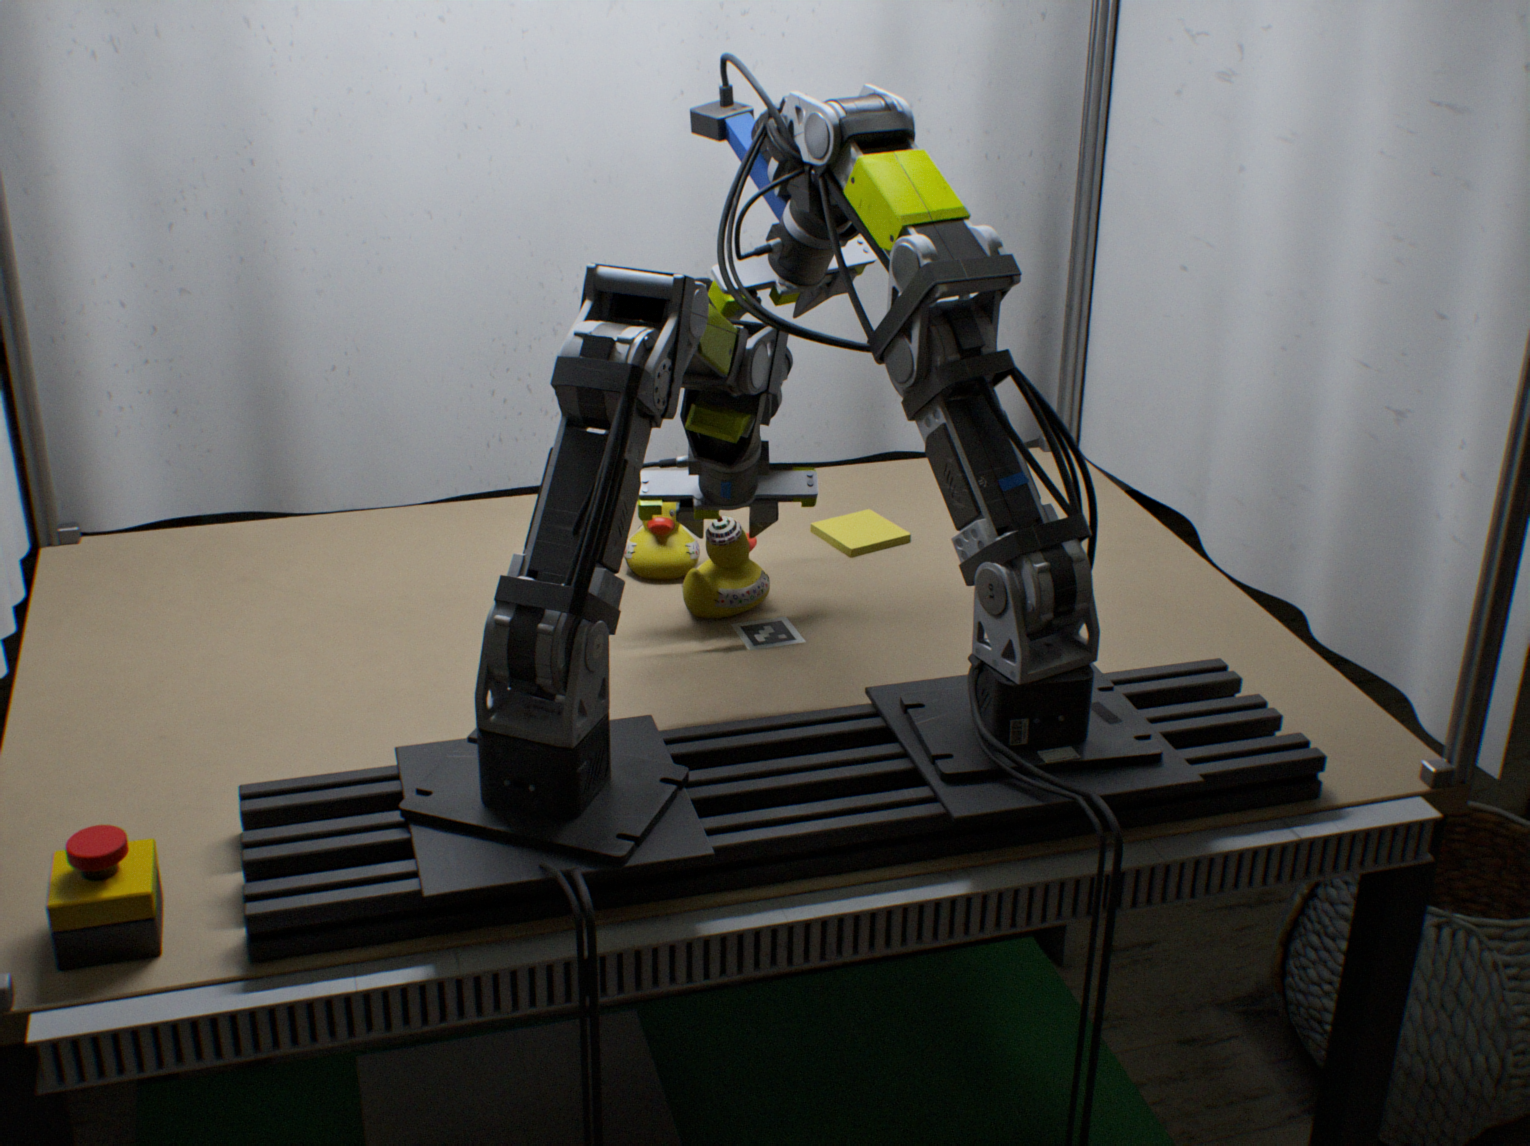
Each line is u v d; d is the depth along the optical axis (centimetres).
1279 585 176.2
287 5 170.7
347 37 173.6
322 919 122.1
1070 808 136.3
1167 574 181.2
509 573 129.0
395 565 180.3
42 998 118.3
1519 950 221.6
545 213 187.7
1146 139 189.9
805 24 186.2
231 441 188.4
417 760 137.6
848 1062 214.8
